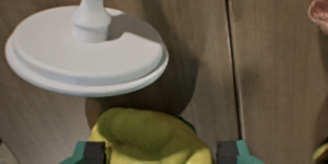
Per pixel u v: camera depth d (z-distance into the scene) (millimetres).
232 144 228
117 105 250
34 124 248
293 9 226
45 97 235
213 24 223
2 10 194
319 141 316
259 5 220
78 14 165
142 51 170
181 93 253
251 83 259
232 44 237
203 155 219
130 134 216
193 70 242
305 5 226
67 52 162
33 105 238
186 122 255
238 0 215
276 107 279
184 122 252
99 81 155
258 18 226
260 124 289
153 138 212
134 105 253
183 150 211
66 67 154
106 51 167
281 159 323
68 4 198
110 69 157
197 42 229
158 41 178
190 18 217
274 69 255
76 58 160
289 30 236
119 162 220
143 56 167
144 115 219
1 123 242
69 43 168
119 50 168
